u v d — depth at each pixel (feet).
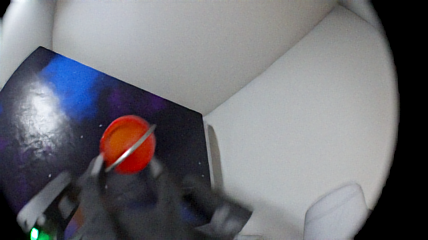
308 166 1.224
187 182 0.263
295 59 1.970
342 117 0.891
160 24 1.803
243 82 3.024
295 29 1.690
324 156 1.029
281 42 2.030
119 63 2.319
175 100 3.434
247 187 2.028
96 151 1.141
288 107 1.940
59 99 1.018
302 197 1.042
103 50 1.984
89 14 1.279
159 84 2.931
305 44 1.740
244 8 1.566
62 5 0.802
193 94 3.291
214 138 3.412
